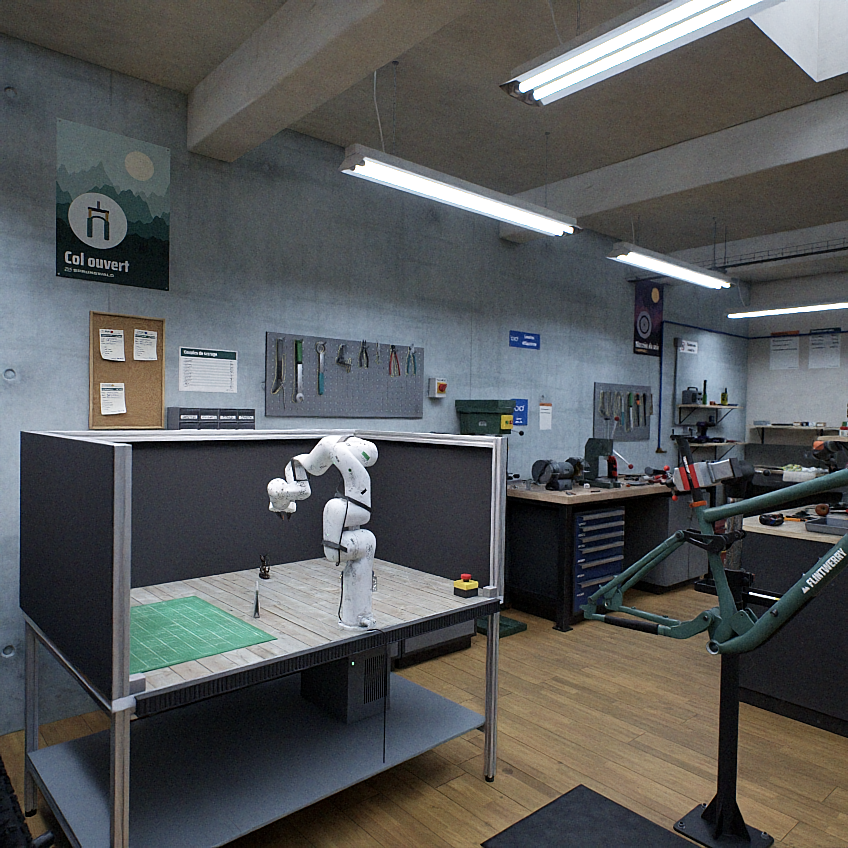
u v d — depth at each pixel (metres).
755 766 2.698
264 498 2.906
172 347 3.261
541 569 4.604
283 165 3.630
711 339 6.984
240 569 2.837
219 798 2.021
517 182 4.420
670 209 4.933
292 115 2.856
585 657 3.875
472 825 2.276
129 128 3.099
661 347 6.289
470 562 2.674
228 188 3.427
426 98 3.261
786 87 3.084
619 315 5.833
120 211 3.081
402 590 2.580
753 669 3.254
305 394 3.747
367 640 2.057
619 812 2.360
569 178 4.301
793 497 1.798
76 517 1.765
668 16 1.723
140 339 3.148
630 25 1.824
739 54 2.812
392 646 3.557
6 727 2.843
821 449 6.316
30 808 2.277
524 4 2.498
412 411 4.273
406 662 3.678
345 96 3.257
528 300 5.019
